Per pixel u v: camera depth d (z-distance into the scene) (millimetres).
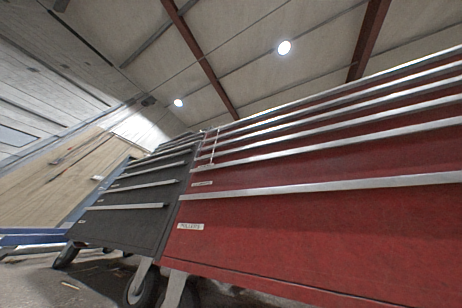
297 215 261
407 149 259
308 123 443
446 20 2558
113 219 617
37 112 1911
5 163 1587
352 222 217
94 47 3056
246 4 2472
